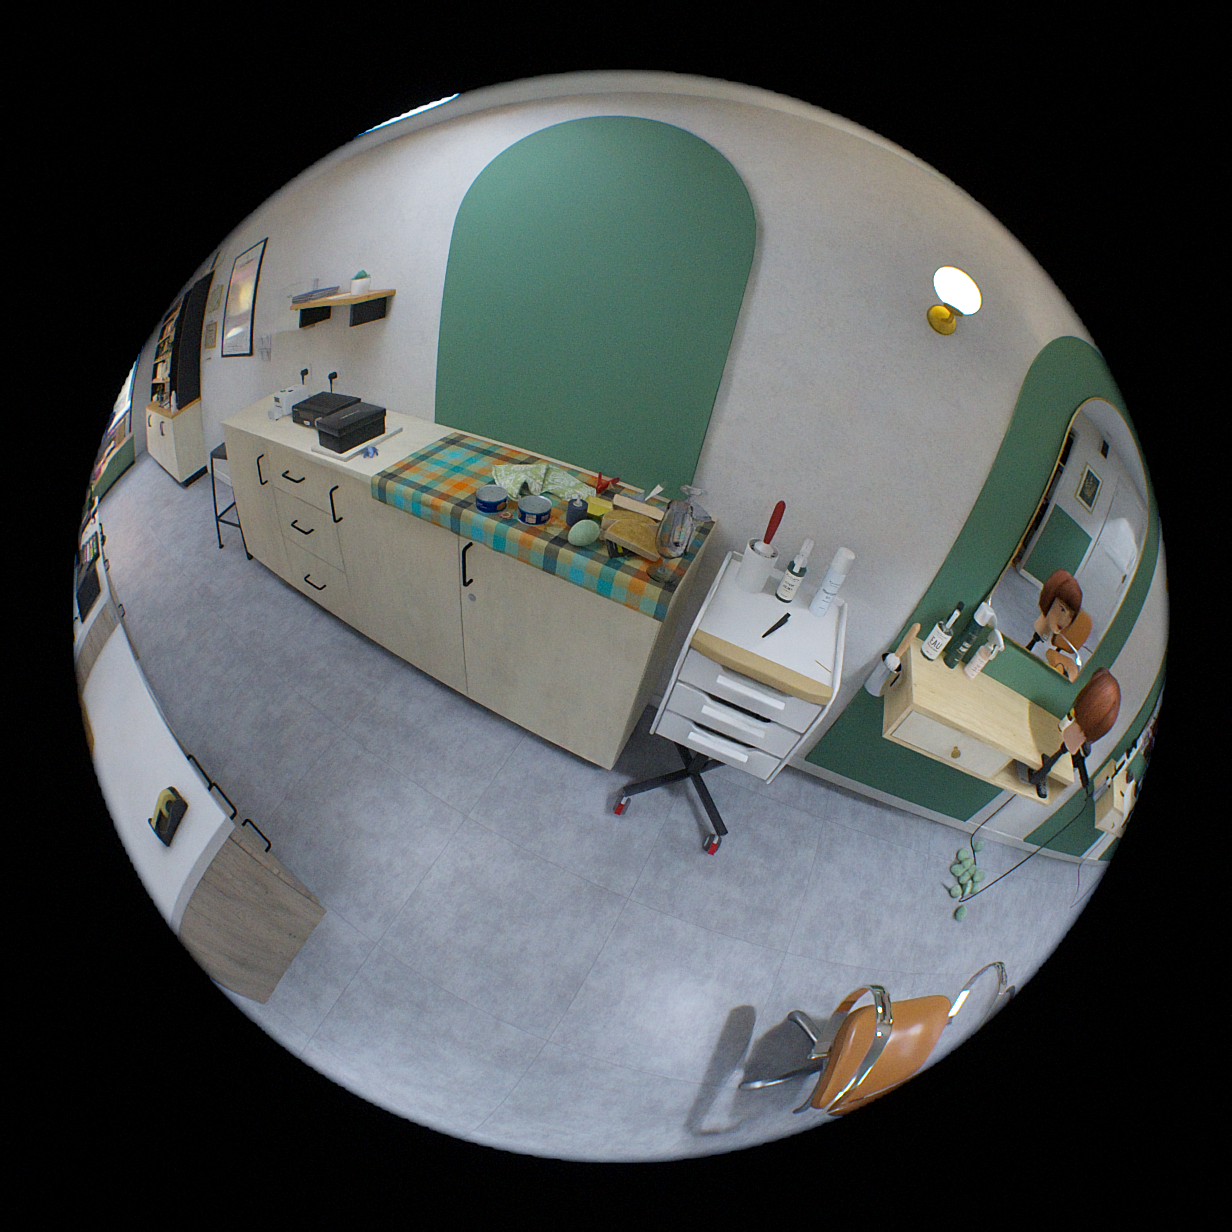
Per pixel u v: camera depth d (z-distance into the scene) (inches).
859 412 41.79
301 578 74.72
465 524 48.27
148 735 25.80
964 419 36.33
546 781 66.31
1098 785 40.98
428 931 46.60
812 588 51.55
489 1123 24.34
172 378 78.75
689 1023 42.56
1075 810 50.78
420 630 65.20
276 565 77.57
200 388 87.53
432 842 55.85
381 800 58.20
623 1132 26.54
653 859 60.20
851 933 53.09
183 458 94.37
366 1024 33.07
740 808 67.89
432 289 50.36
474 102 21.92
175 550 81.57
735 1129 25.87
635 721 68.22
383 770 61.58
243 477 66.58
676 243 37.46
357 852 51.62
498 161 34.52
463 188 38.81
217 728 56.56
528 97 24.05
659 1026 42.01
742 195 31.18
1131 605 30.86
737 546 57.14
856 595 53.86
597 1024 41.45
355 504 55.64
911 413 39.10
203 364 80.63
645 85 19.54
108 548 73.20
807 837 65.25
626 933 51.75
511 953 47.10
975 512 40.52
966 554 43.57
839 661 43.45
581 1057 37.28
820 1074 31.91
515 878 54.89
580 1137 24.82
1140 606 29.32
